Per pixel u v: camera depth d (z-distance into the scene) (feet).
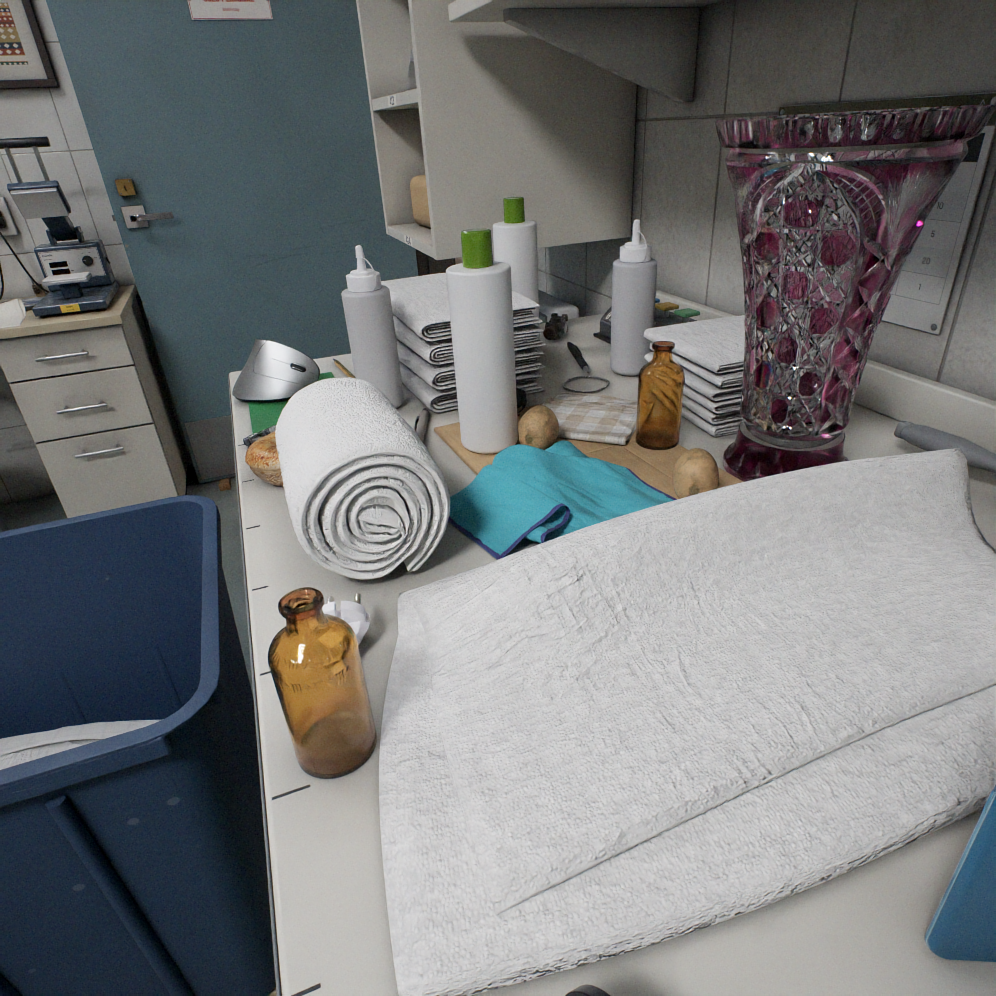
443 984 0.878
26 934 2.310
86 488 7.309
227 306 7.947
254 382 2.845
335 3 7.046
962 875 0.806
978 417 2.112
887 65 2.230
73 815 2.110
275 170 7.513
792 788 1.092
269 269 7.937
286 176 7.578
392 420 1.725
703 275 3.353
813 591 1.480
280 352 2.852
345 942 0.949
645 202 3.678
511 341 2.149
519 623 1.362
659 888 0.966
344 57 7.283
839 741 1.142
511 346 2.156
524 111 3.357
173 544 3.486
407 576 1.716
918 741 1.159
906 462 1.645
